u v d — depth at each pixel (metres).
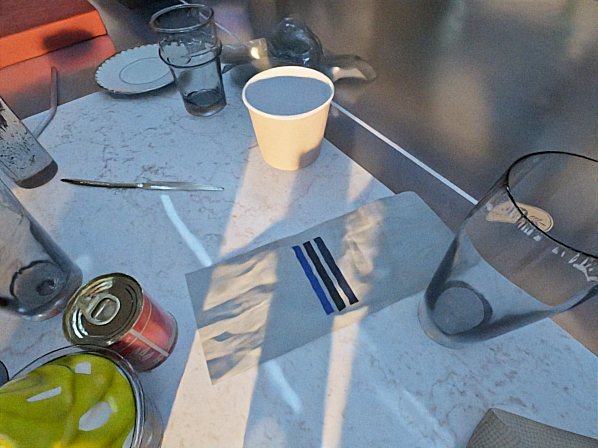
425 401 0.229
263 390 0.238
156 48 0.545
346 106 0.449
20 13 0.604
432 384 0.236
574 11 0.615
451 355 0.247
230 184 0.366
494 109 0.433
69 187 0.374
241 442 0.219
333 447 0.215
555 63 0.500
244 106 0.458
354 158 0.385
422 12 0.631
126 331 0.196
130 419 0.160
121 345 0.201
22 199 0.366
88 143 0.422
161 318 0.236
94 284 0.220
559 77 0.475
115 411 0.158
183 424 0.227
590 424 0.216
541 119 0.417
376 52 0.539
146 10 0.695
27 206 0.359
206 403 0.234
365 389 0.236
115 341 0.193
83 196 0.365
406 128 0.415
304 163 0.370
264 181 0.367
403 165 0.375
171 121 0.444
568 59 0.506
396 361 0.247
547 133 0.399
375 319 0.267
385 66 0.510
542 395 0.228
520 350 0.247
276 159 0.364
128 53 0.538
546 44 0.538
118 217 0.344
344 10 0.650
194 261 0.307
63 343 0.265
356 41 0.566
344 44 0.560
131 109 0.466
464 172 0.364
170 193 0.362
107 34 0.629
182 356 0.255
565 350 0.245
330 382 0.240
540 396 0.228
